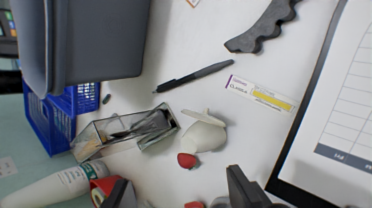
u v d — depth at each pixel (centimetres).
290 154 18.0
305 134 16.9
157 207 36.7
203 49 24.8
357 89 14.1
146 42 31.3
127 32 28.0
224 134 24.0
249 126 22.5
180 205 32.4
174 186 32.6
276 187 19.7
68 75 24.4
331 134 15.7
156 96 31.9
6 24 56.9
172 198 33.4
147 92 33.2
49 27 19.7
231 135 24.2
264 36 19.7
